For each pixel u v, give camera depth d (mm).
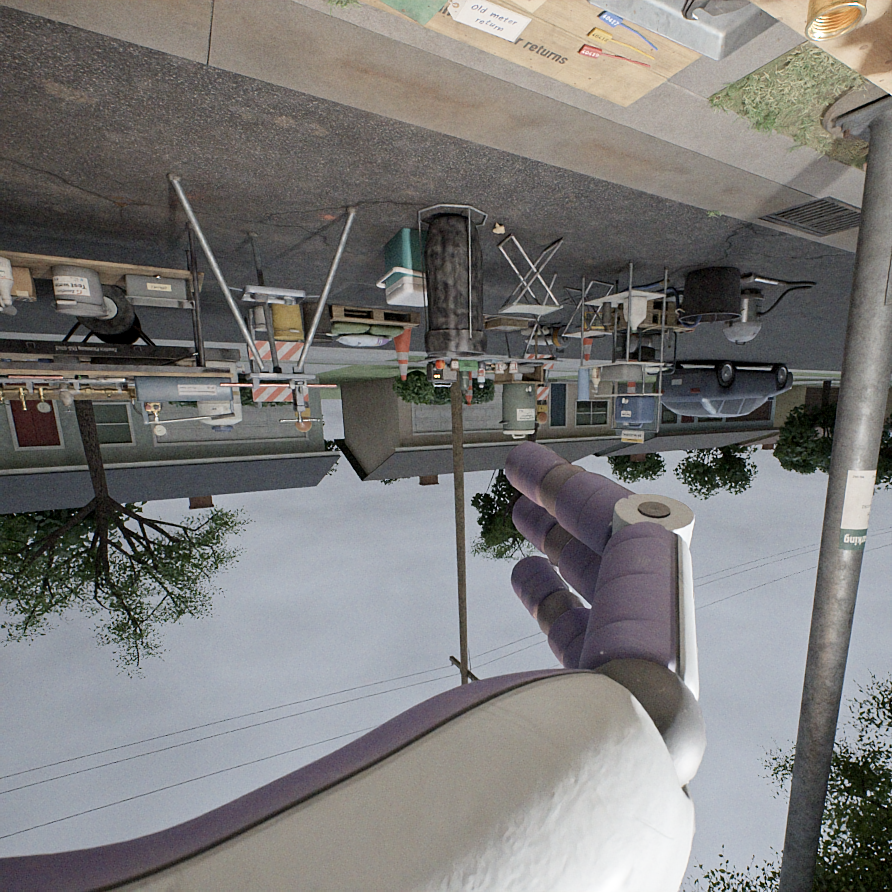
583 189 2545
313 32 1459
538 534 154
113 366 2838
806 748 2302
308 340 2904
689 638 79
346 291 4798
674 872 62
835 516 2074
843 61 397
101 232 3112
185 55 1546
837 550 2087
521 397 4442
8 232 3097
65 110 1827
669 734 63
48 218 2873
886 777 3916
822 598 2161
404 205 2730
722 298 4060
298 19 1407
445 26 774
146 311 5722
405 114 1873
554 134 2027
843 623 2135
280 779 53
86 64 1583
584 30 785
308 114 1866
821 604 2168
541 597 156
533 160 2236
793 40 1483
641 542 98
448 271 2802
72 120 1892
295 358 5997
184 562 10721
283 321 5088
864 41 375
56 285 2847
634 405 4203
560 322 6770
